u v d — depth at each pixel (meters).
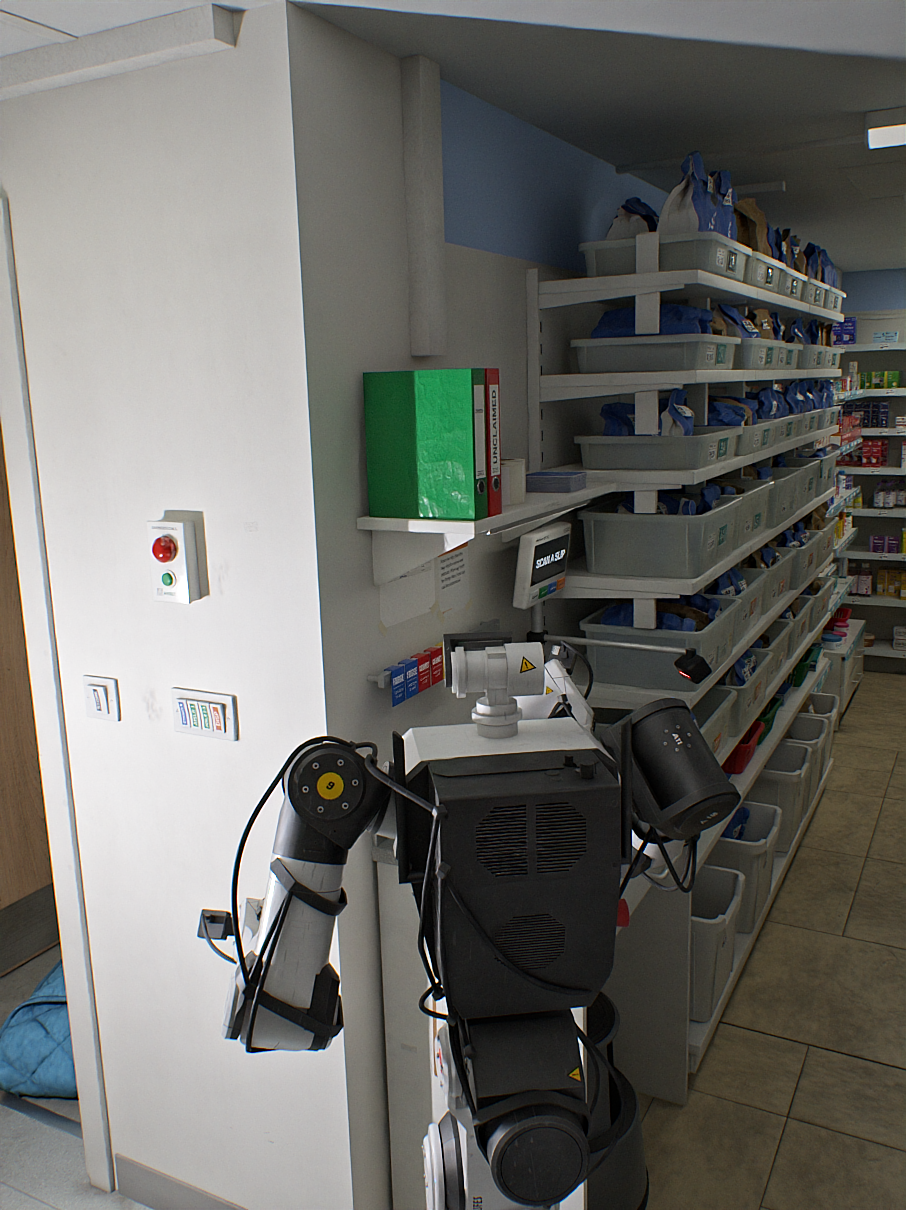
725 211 2.460
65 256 1.873
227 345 1.742
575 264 2.657
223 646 1.875
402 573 1.867
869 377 5.977
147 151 1.743
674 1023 2.515
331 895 1.221
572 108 2.242
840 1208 2.220
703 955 2.605
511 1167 1.154
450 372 1.708
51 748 2.126
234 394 1.755
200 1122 2.156
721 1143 2.419
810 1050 2.742
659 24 1.727
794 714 3.716
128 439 1.887
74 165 1.823
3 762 3.145
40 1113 2.587
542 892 1.129
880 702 5.612
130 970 2.168
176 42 1.615
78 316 1.886
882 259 5.440
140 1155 2.271
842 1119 2.485
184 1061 2.143
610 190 2.843
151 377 1.833
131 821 2.078
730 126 2.447
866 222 4.080
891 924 3.355
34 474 2.006
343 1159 1.981
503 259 2.288
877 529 6.231
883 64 1.990
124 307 1.831
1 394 1.996
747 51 1.885
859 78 2.080
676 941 2.471
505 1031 1.233
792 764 3.782
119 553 1.952
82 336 1.891
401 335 1.931
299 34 1.604
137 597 1.952
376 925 1.999
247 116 1.639
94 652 2.035
